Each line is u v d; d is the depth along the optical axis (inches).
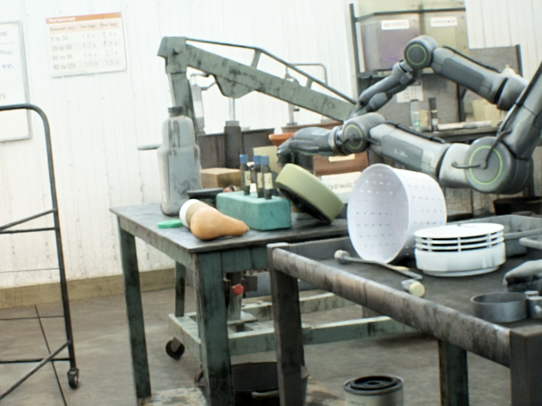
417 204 55.63
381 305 44.36
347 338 164.52
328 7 275.38
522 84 87.35
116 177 266.38
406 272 52.54
